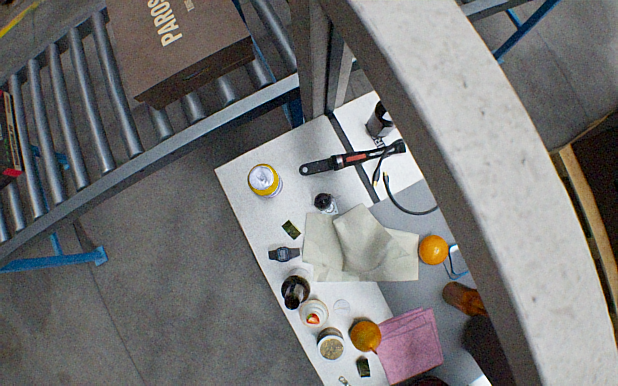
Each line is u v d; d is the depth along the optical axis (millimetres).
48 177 794
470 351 685
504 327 249
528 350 216
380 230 736
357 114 801
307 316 679
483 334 631
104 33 860
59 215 792
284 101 875
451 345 723
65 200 806
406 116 263
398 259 750
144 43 704
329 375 724
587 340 208
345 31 292
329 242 747
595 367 204
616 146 1143
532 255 219
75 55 842
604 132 1187
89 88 838
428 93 235
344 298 747
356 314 742
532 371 220
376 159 787
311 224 746
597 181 1345
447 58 239
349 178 782
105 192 811
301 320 704
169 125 821
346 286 751
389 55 241
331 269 753
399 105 265
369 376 689
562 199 224
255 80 824
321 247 741
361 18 247
